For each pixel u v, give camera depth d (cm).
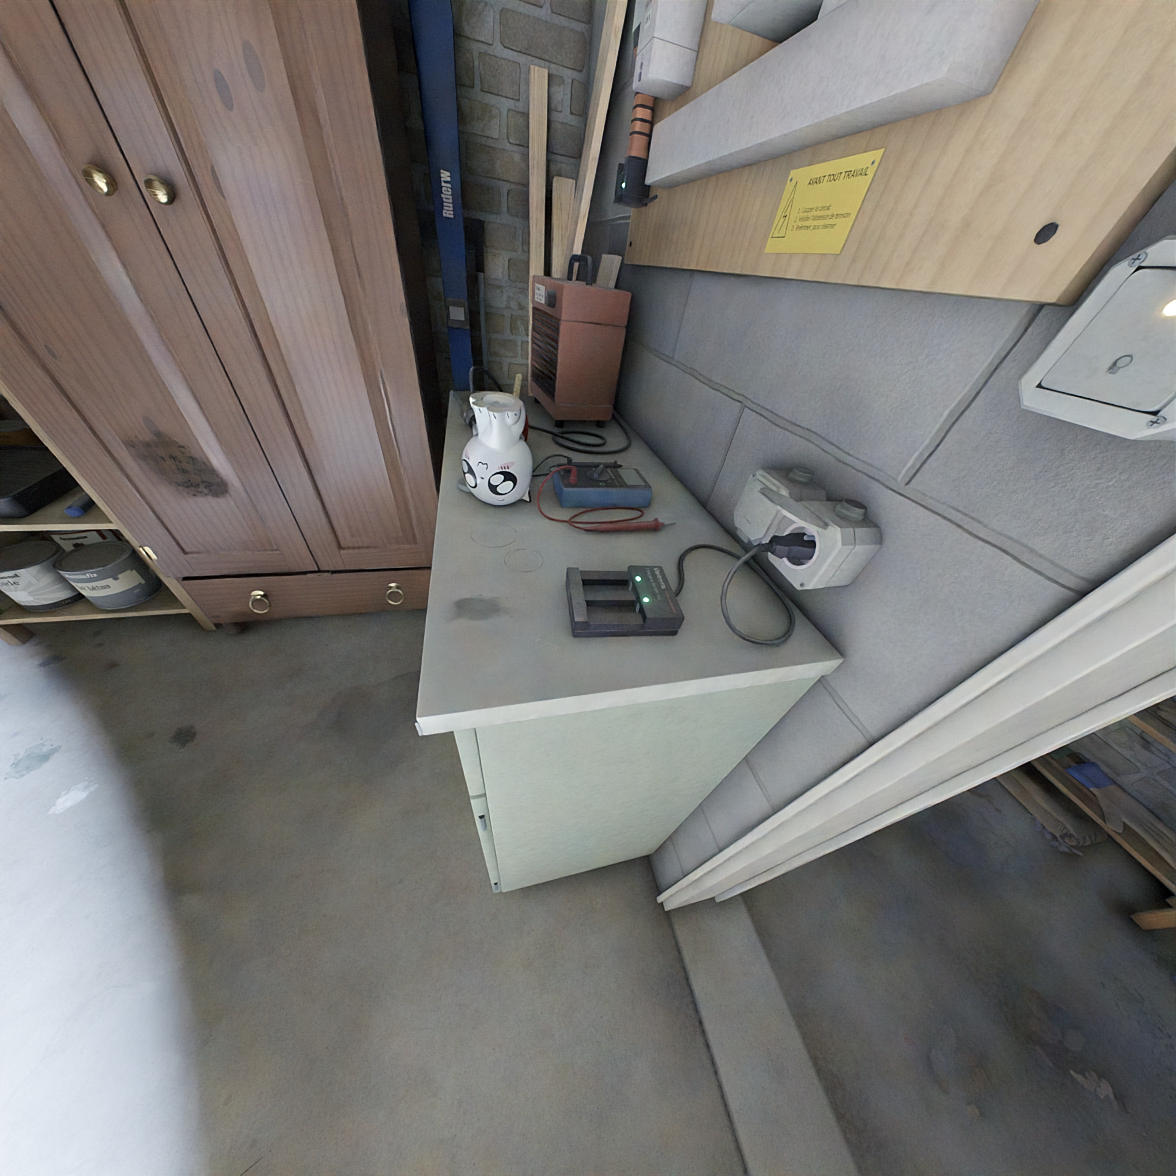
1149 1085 75.1
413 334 84.0
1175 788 101.1
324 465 96.4
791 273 38.6
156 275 68.1
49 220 61.6
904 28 24.0
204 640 126.4
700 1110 66.4
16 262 63.7
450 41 83.8
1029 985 84.5
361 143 63.3
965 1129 68.3
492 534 45.3
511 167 105.1
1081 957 89.5
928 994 81.4
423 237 110.7
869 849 101.9
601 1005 74.5
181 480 91.5
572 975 77.1
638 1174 60.9
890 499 32.4
